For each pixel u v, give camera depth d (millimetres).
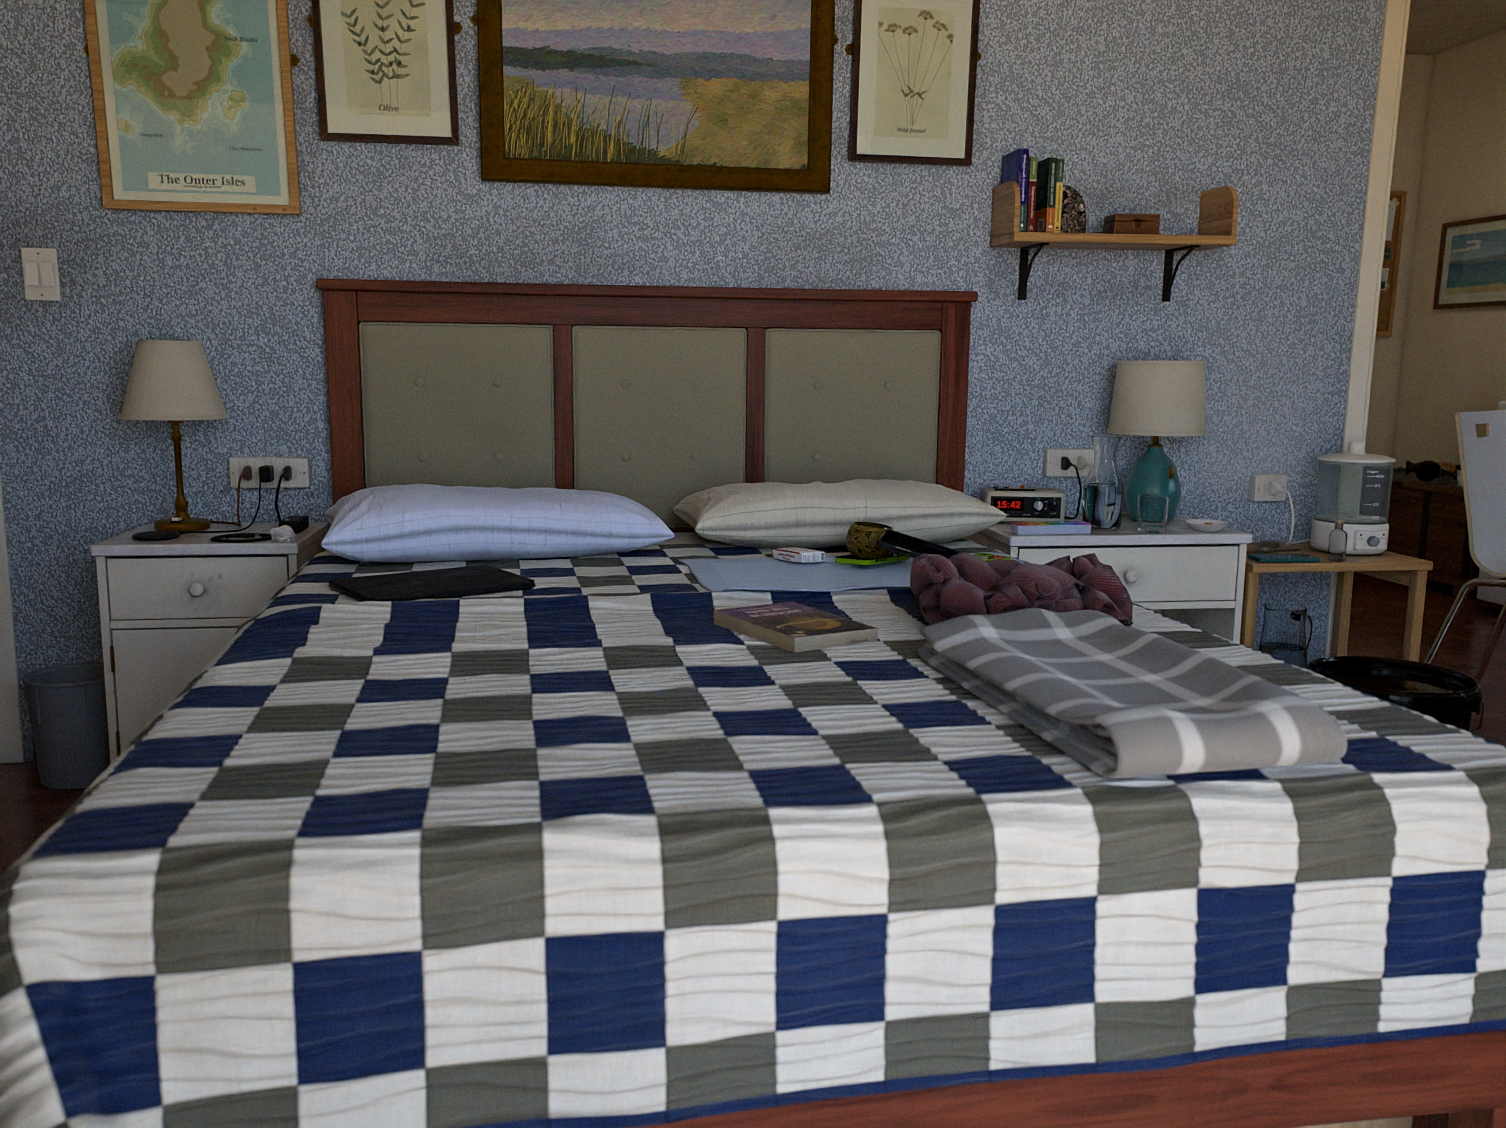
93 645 3010
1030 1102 1222
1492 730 3405
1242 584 2992
